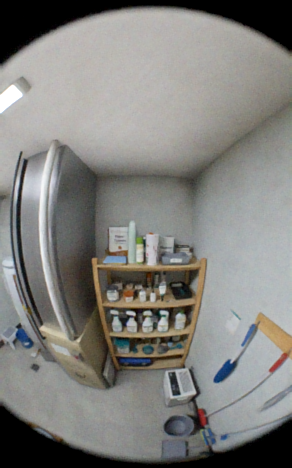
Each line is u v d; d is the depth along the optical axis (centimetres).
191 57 10.8
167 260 96.7
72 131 44.8
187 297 107.7
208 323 83.1
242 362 35.4
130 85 24.1
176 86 24.5
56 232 59.8
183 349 113.6
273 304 32.4
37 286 61.2
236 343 46.5
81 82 17.6
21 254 60.3
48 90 14.5
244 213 56.3
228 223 71.4
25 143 37.5
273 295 33.7
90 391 61.5
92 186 108.7
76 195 80.7
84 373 64.9
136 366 110.0
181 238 135.0
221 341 60.4
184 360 110.0
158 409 49.4
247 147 45.3
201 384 60.7
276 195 34.7
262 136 33.2
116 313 102.6
